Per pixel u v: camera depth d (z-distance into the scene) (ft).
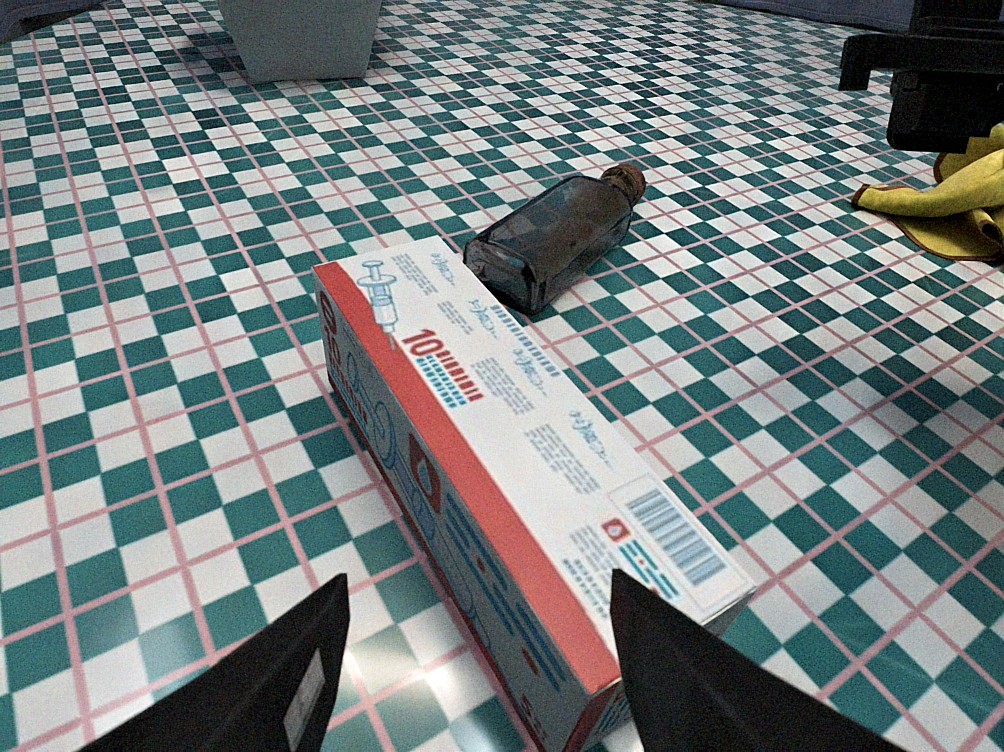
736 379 0.959
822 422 0.908
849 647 0.669
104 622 0.624
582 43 2.079
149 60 1.687
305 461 0.786
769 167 1.510
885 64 0.666
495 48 1.969
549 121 1.594
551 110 1.646
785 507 0.795
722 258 1.200
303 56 1.614
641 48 2.094
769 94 1.881
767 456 0.854
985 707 0.632
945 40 0.656
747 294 1.122
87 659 0.597
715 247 1.226
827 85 1.993
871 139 1.699
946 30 0.686
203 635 0.624
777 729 0.235
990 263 1.277
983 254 1.292
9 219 1.107
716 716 0.255
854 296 1.147
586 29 2.198
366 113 1.540
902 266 1.237
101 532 0.694
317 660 0.323
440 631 0.648
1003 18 2.495
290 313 0.984
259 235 1.130
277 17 1.519
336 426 0.830
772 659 0.654
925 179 1.544
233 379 0.875
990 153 1.392
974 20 0.683
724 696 0.257
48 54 1.671
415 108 1.585
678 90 1.835
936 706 0.630
